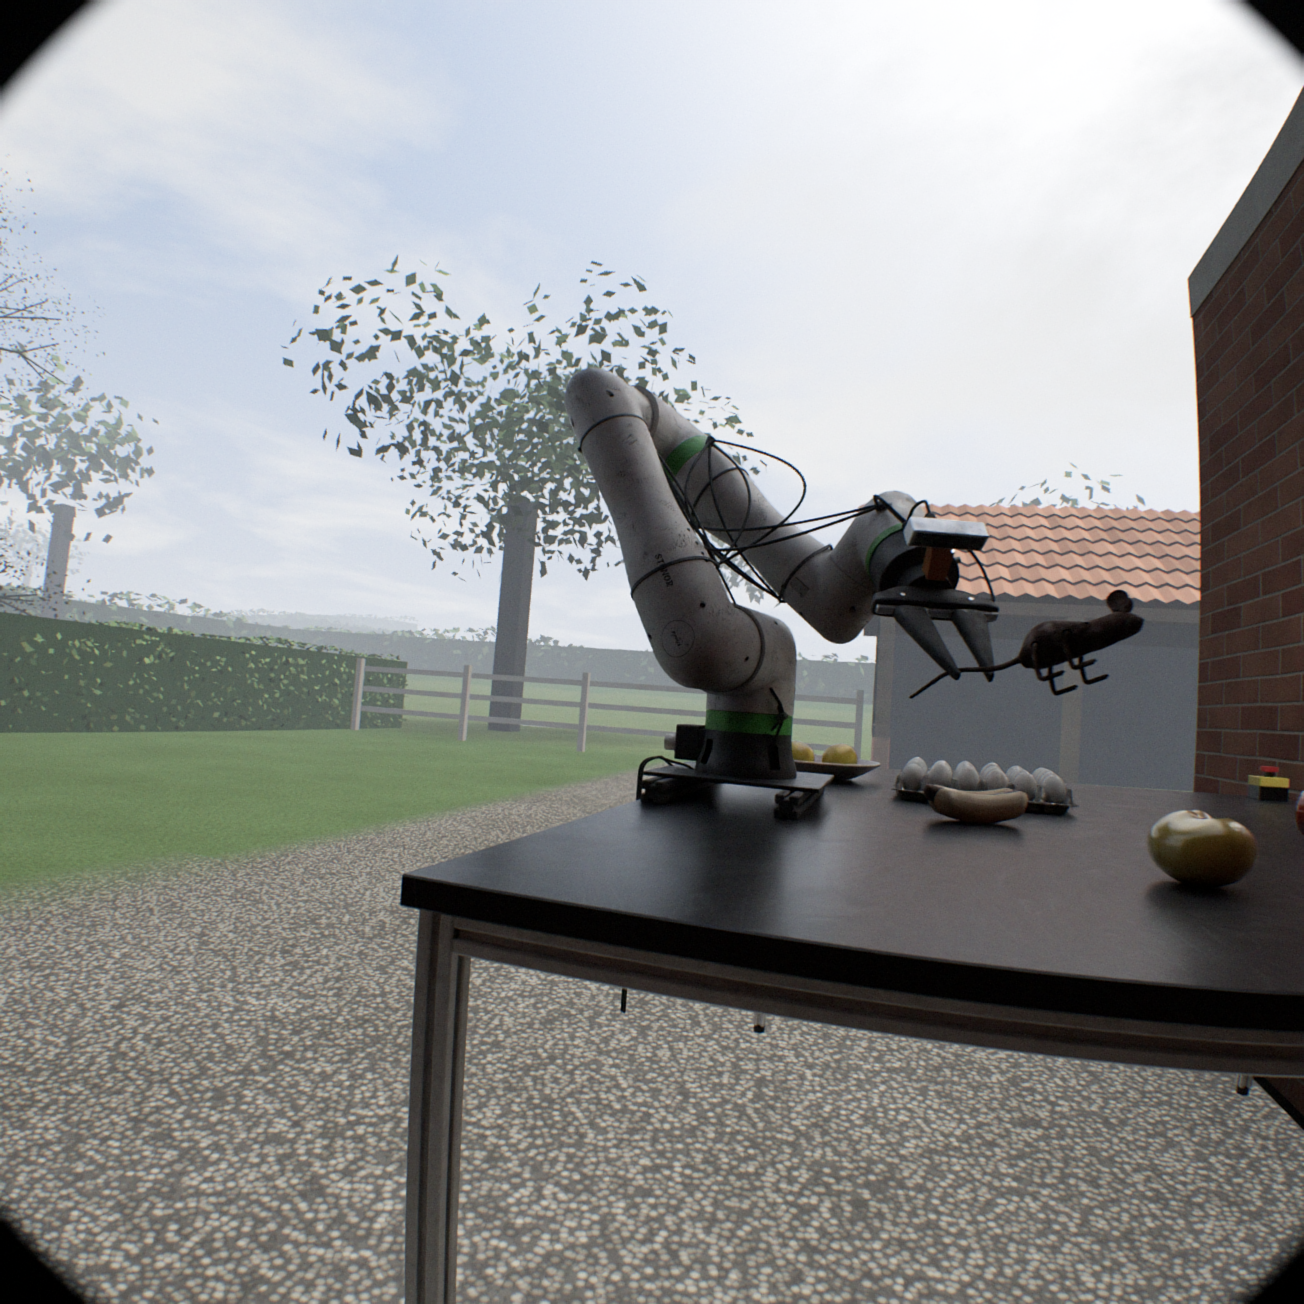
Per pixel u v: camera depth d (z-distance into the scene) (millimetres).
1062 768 8709
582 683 11821
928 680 12789
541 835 732
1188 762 11599
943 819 1055
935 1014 445
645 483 1045
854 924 497
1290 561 1816
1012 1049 424
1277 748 1840
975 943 466
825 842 806
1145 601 8293
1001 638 12967
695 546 1016
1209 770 2257
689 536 1023
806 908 530
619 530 1053
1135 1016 397
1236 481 2144
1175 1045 403
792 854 726
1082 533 9900
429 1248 524
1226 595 2202
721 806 1033
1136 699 11892
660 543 1003
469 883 532
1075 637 697
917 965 435
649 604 994
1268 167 1804
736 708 1108
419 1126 535
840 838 839
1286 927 512
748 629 1020
